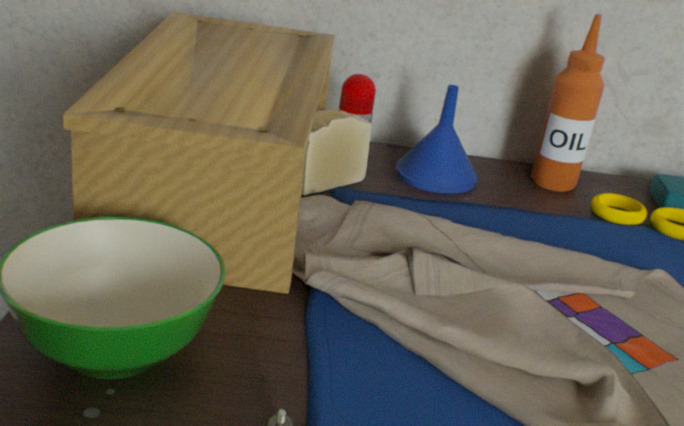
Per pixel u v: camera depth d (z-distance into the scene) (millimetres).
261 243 687
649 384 653
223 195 670
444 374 633
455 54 1018
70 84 1064
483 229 862
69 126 633
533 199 948
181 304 631
